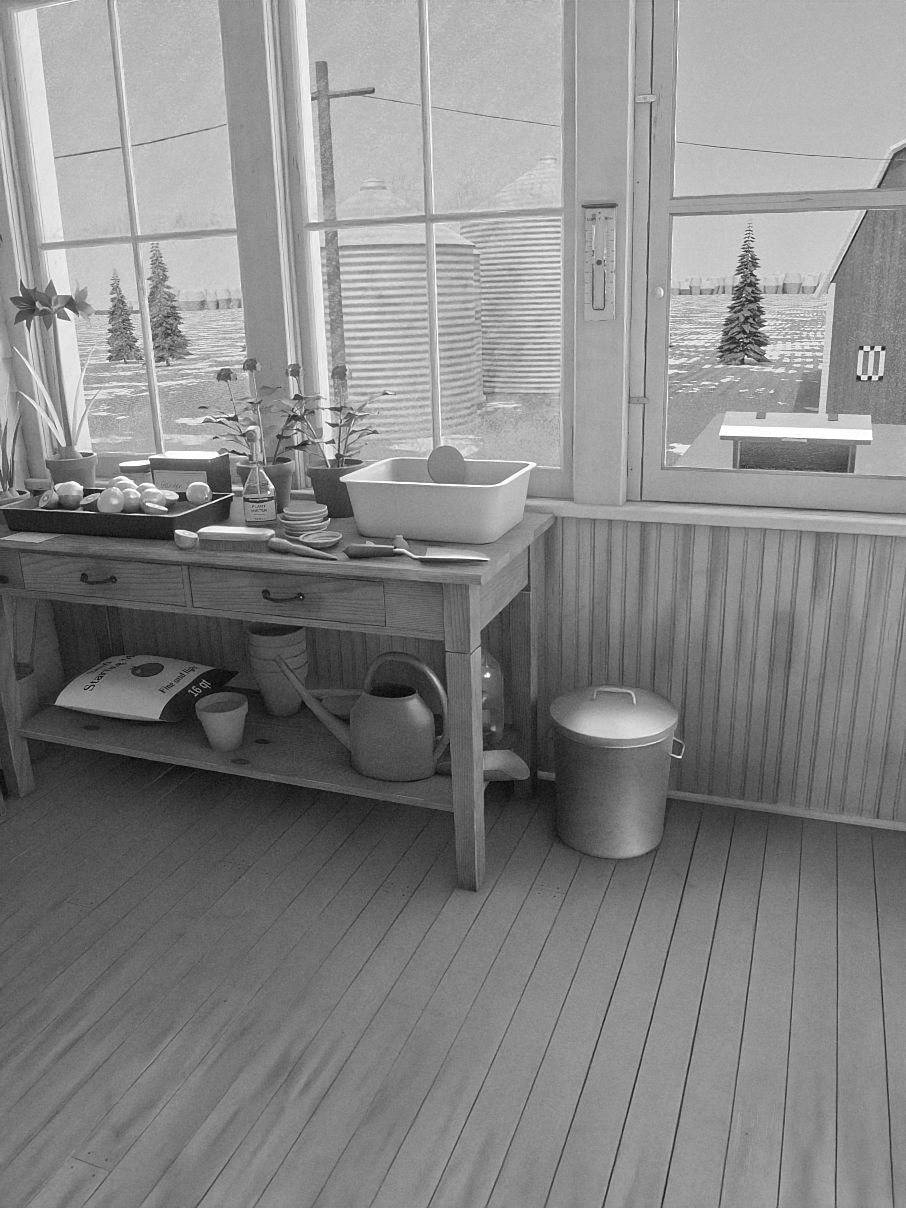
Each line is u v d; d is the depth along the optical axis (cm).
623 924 201.8
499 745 239.9
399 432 256.1
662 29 203.2
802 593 224.7
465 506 206.2
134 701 251.8
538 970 188.8
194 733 251.2
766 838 235.8
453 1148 148.9
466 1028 174.1
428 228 234.5
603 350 223.2
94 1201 140.3
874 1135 147.6
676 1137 149.3
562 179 220.0
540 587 247.8
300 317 253.6
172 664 267.4
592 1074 162.6
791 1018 173.4
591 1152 147.2
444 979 187.1
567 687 253.9
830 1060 163.2
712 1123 151.6
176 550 212.0
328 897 214.0
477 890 214.5
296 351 255.2
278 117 236.8
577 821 225.9
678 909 207.0
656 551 234.3
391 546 198.0
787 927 198.7
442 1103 157.6
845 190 201.2
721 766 245.3
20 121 265.2
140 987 186.5
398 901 212.0
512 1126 152.6
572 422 236.7
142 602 223.8
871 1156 143.9
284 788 262.5
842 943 192.9
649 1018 175.0
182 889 218.1
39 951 197.4
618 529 235.8
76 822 247.4
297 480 263.0
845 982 181.9
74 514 226.0
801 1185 139.7
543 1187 141.5
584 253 217.9
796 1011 175.0
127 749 243.4
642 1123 152.2
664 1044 168.6
